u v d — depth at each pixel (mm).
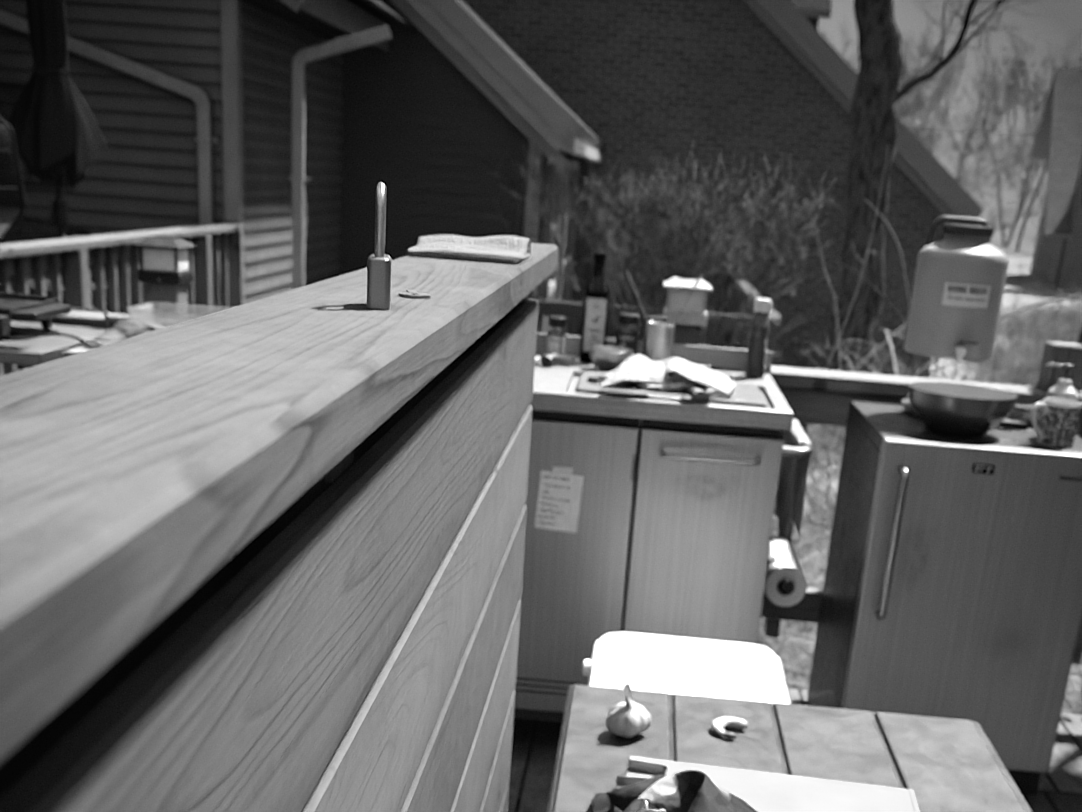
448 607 1122
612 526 2918
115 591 322
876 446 2942
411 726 969
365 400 601
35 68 6489
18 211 5352
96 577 310
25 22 8106
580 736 1771
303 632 606
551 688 3061
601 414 2826
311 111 10034
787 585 3083
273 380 549
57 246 5820
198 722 462
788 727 1852
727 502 2881
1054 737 3047
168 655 448
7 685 269
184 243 3489
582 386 2894
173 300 3490
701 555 2926
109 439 418
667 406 2810
